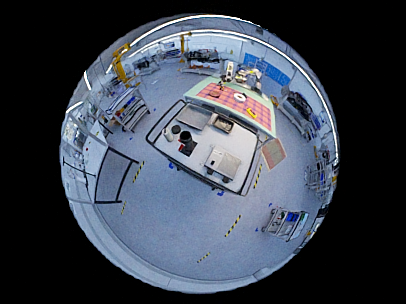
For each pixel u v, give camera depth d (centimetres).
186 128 70.4
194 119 73.1
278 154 157.3
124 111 134.4
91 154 63.6
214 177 58.0
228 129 68.4
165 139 67.3
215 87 105.8
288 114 187.9
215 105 92.9
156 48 442.5
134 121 161.6
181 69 265.2
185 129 70.1
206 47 426.7
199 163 61.2
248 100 98.3
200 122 72.0
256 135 67.6
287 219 57.7
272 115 91.9
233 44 276.3
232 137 67.8
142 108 177.7
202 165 60.1
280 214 92.4
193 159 62.1
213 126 71.0
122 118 127.4
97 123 89.0
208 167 58.9
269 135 82.4
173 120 73.4
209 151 64.0
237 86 111.7
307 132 170.8
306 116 114.7
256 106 94.9
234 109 89.7
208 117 73.9
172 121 73.1
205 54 166.8
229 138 67.5
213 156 59.6
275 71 296.8
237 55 389.9
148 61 244.0
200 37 277.1
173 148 64.8
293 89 301.3
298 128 183.7
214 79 117.2
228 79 88.7
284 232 48.0
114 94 276.5
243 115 87.1
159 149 62.6
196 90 102.1
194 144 65.1
